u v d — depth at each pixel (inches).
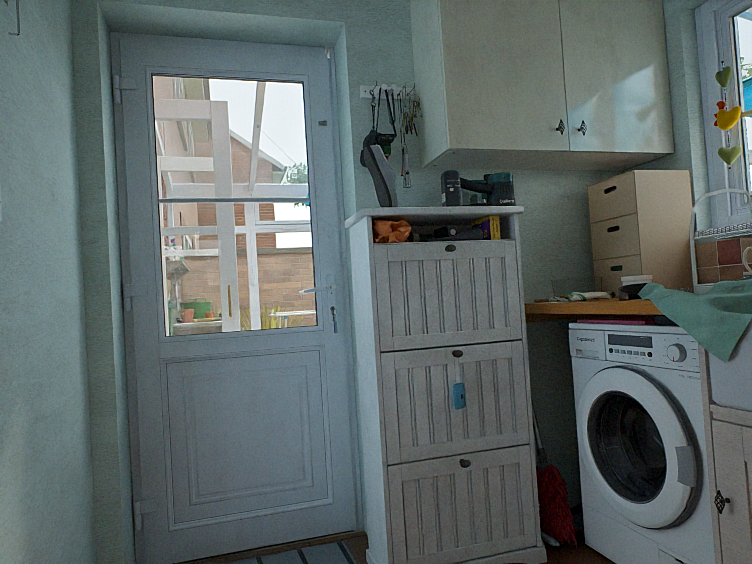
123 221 82.01
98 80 74.23
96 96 74.07
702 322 53.51
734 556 53.14
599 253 89.96
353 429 90.50
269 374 87.11
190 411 83.49
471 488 73.60
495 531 74.10
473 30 77.88
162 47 84.31
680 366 60.22
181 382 83.41
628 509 67.02
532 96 80.14
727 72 79.03
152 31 83.68
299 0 82.71
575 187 95.16
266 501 86.14
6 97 49.06
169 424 82.59
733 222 81.26
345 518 88.93
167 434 82.15
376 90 84.92
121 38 83.16
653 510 63.02
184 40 85.74
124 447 76.82
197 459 83.34
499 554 74.21
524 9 80.45
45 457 54.12
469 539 72.97
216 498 83.80
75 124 72.84
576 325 77.85
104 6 76.17
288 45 90.41
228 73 87.11
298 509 86.84
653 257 81.65
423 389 72.12
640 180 81.63
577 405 78.85
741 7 79.38
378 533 73.41
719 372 52.92
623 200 83.98
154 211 82.86
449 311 73.69
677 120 86.58
